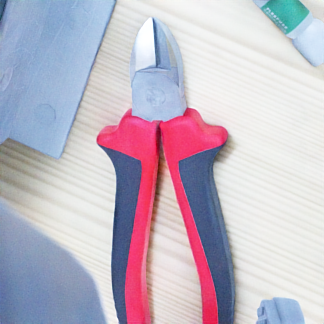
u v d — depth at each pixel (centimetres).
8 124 33.1
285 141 31.8
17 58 30.0
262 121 31.7
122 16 31.2
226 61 31.0
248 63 30.8
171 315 36.3
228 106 31.7
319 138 31.4
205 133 31.1
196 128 31.0
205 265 33.2
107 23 31.2
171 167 31.8
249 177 32.7
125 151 32.0
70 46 31.8
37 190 35.2
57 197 35.1
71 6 31.2
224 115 31.9
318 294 34.2
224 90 31.5
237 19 30.3
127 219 33.2
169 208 34.1
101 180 34.3
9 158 34.8
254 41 30.5
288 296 34.6
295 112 31.2
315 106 30.9
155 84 30.8
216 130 31.4
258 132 31.9
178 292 35.7
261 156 32.3
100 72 32.3
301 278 34.1
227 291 33.6
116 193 32.9
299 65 30.4
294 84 30.8
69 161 34.3
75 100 32.7
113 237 33.8
